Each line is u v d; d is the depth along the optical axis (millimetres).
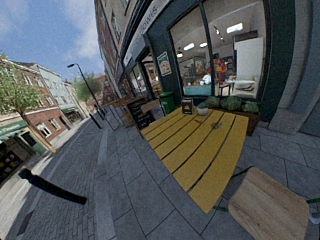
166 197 557
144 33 1543
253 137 703
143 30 1496
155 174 818
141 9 1052
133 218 412
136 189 685
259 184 175
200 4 522
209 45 856
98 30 4651
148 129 573
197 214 359
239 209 146
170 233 279
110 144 1680
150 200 557
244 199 167
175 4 695
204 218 315
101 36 4997
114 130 2300
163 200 537
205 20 649
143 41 1588
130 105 1393
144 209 484
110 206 513
